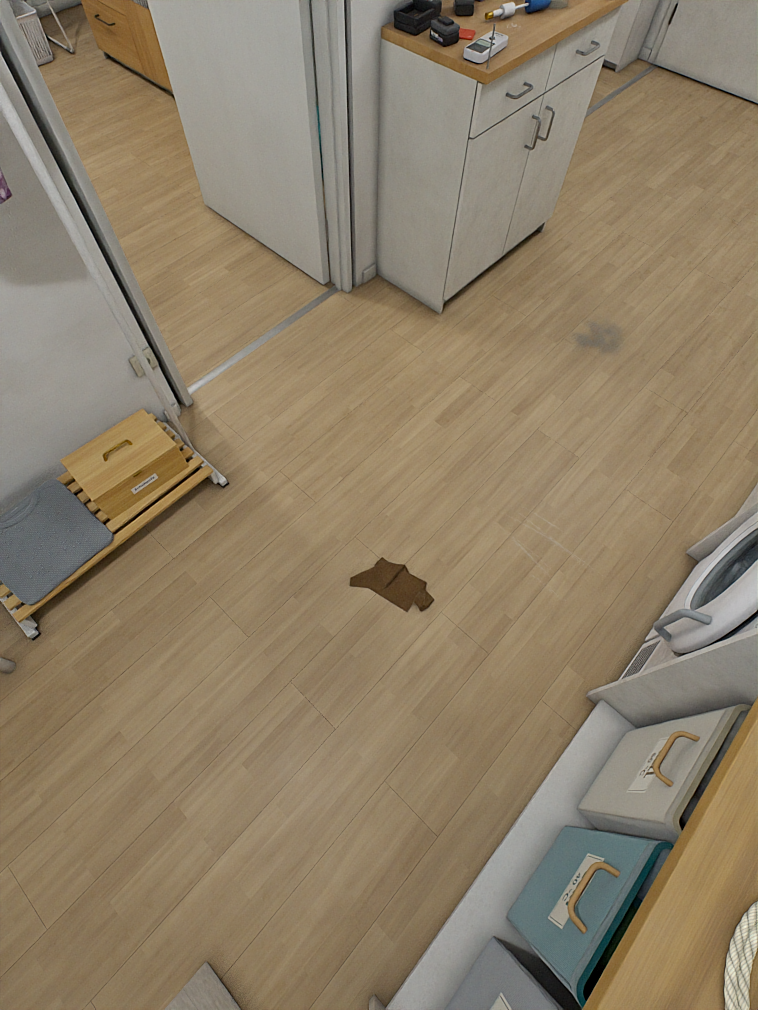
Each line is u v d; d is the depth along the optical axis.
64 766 1.427
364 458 1.905
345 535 1.760
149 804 1.387
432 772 1.428
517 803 1.395
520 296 2.312
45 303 1.368
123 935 1.258
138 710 1.496
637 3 2.972
